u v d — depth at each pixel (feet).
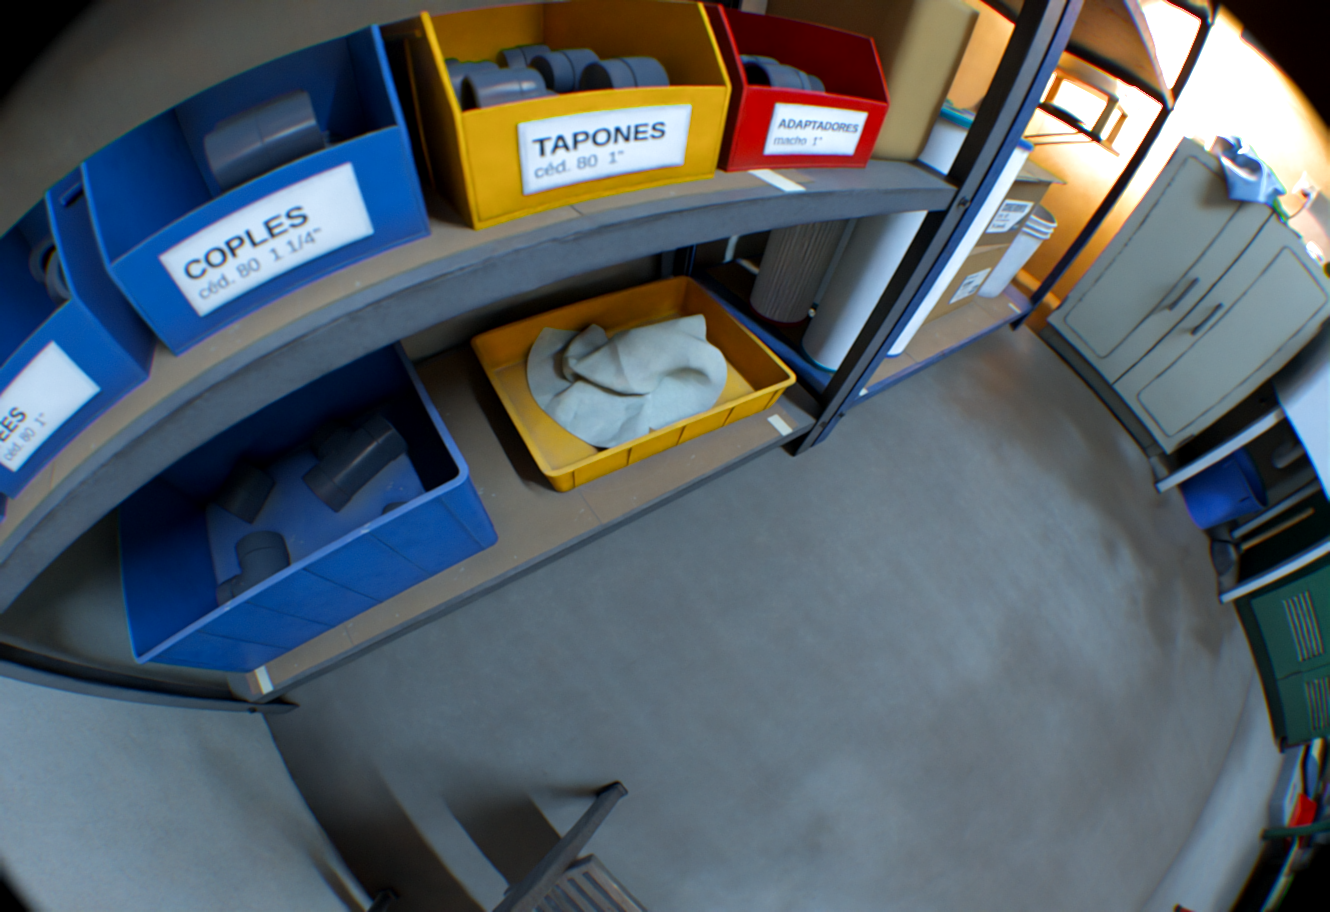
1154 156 1.937
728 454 2.166
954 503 2.597
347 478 1.757
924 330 2.800
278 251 0.482
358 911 1.123
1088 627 2.218
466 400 2.215
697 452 2.158
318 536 1.799
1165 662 2.063
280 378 0.551
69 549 0.874
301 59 0.518
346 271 0.584
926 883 1.472
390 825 1.531
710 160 0.741
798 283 2.311
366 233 0.555
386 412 2.139
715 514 2.448
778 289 2.395
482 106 0.502
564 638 2.086
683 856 1.602
